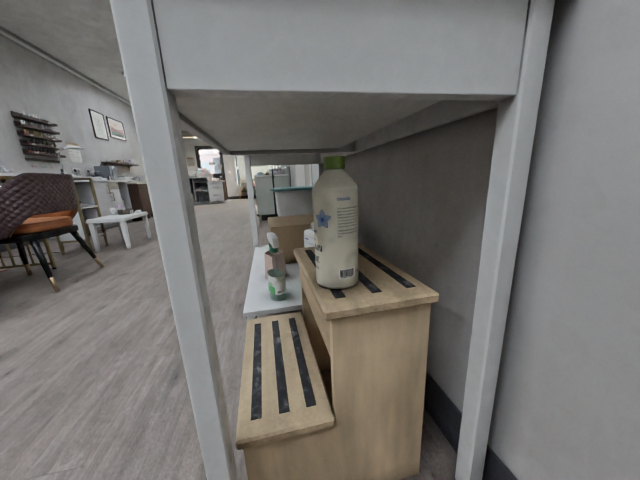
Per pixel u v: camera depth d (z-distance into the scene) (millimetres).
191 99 318
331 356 440
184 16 240
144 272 1921
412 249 698
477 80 311
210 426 343
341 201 423
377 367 454
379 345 444
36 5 2736
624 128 268
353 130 582
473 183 471
